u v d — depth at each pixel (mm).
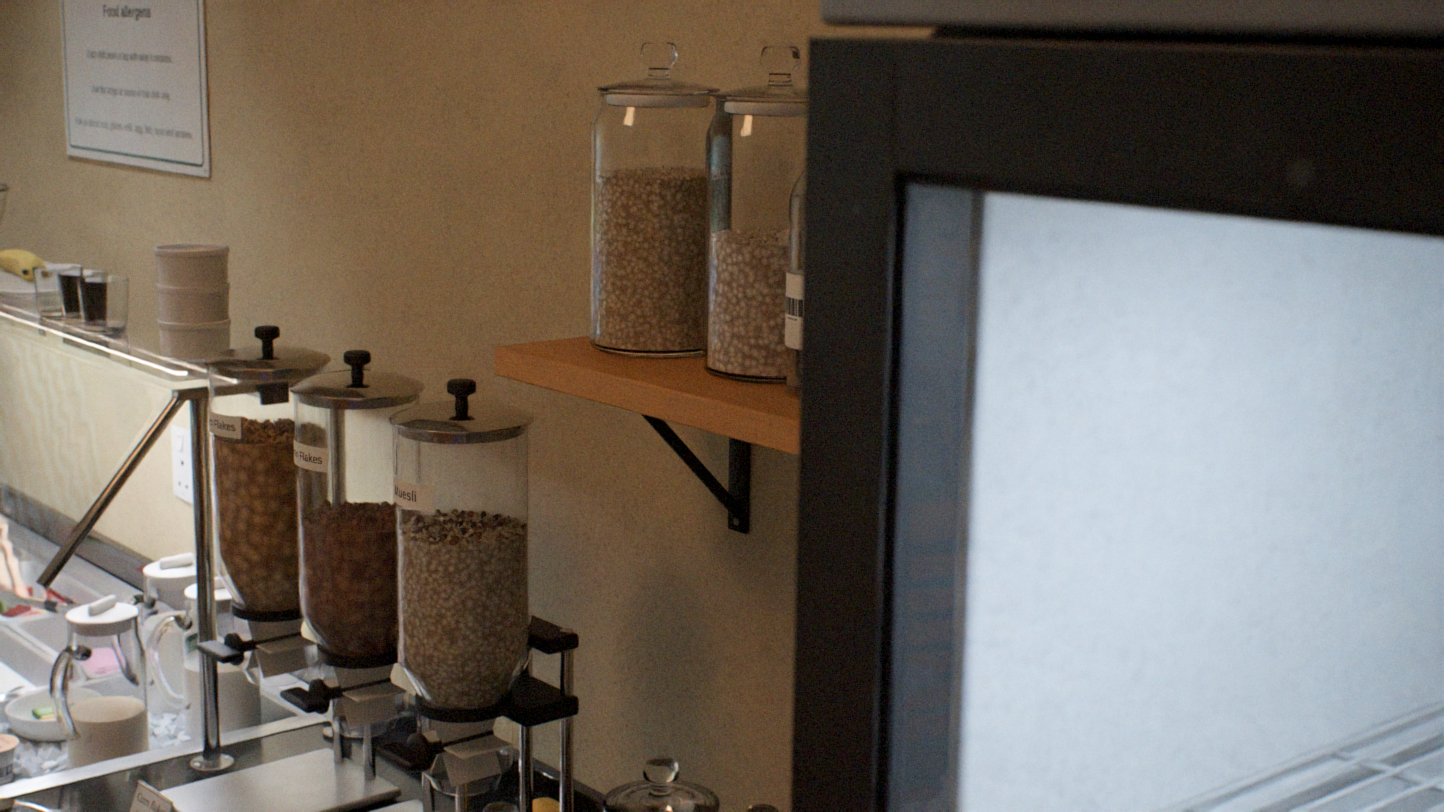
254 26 2628
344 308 2523
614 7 2013
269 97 2617
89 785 2315
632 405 1663
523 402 2226
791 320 1572
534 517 2235
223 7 2692
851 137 760
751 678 1963
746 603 1955
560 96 2104
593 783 2202
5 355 3501
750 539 1939
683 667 2048
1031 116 689
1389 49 617
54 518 3346
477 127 2236
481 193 2245
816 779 819
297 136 2569
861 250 763
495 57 2192
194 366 2479
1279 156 613
